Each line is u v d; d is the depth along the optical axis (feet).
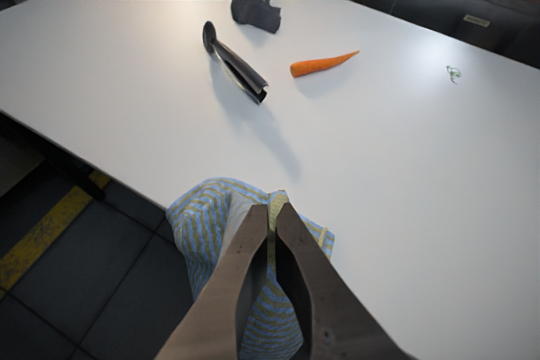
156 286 2.756
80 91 1.428
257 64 1.820
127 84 1.514
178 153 1.275
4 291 2.544
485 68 2.276
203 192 1.100
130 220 3.131
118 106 1.402
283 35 2.115
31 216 2.996
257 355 0.770
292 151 1.388
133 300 2.652
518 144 1.702
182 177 1.199
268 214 0.425
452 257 1.153
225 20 2.125
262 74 1.759
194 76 1.644
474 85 2.074
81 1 1.983
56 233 2.926
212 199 1.101
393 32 2.444
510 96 2.052
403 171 1.416
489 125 1.782
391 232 1.184
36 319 2.452
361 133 1.550
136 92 1.485
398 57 2.170
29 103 1.328
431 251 1.156
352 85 1.833
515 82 2.201
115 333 2.474
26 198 3.110
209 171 1.239
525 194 1.444
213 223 1.001
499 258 1.183
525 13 2.629
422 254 1.141
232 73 1.629
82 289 2.646
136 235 3.037
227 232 0.714
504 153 1.628
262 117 1.510
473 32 3.015
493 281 1.113
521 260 1.193
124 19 1.920
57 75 1.476
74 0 1.978
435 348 0.931
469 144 1.631
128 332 2.492
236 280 0.311
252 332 0.638
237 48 1.904
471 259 1.160
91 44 1.688
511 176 1.514
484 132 1.727
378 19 2.573
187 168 1.232
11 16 1.744
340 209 1.217
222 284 0.305
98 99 1.412
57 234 2.921
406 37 2.420
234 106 1.532
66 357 2.324
